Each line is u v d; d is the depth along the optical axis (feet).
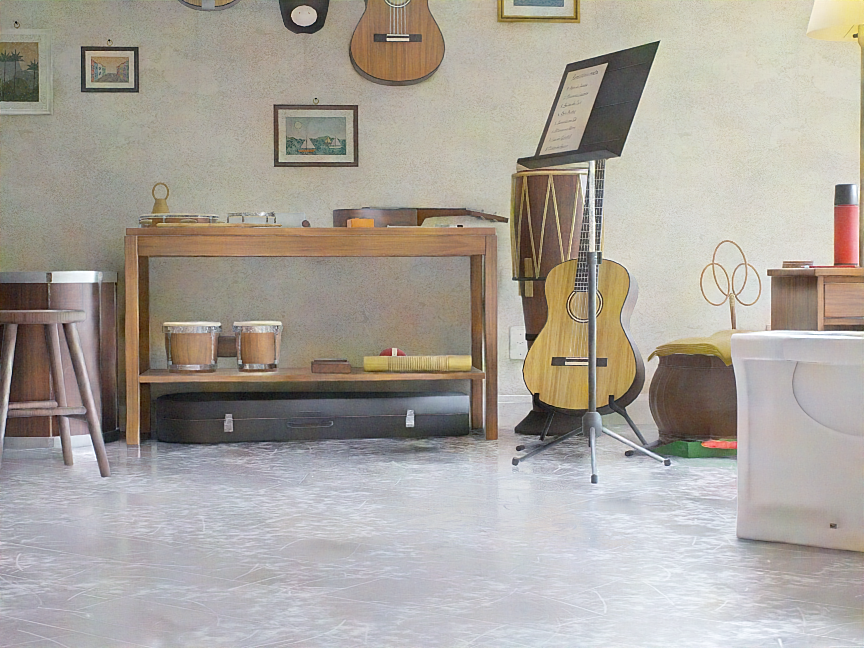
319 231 15.899
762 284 17.933
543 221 16.416
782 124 17.898
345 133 17.394
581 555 9.420
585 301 15.472
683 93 17.774
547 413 16.700
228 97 17.275
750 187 17.884
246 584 8.565
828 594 8.216
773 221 17.922
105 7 17.114
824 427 9.739
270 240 15.906
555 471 13.503
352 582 8.614
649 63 12.743
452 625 7.537
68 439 13.982
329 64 17.373
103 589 8.432
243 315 17.365
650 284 17.804
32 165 17.090
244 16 17.265
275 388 17.425
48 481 12.943
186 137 17.244
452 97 17.518
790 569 8.927
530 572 8.885
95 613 7.825
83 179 17.148
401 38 16.847
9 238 17.090
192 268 17.294
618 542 9.875
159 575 8.829
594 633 7.352
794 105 17.905
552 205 16.436
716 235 17.862
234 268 17.340
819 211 17.972
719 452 14.557
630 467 13.760
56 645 7.139
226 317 17.348
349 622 7.611
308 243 15.944
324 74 17.371
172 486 12.617
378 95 17.436
